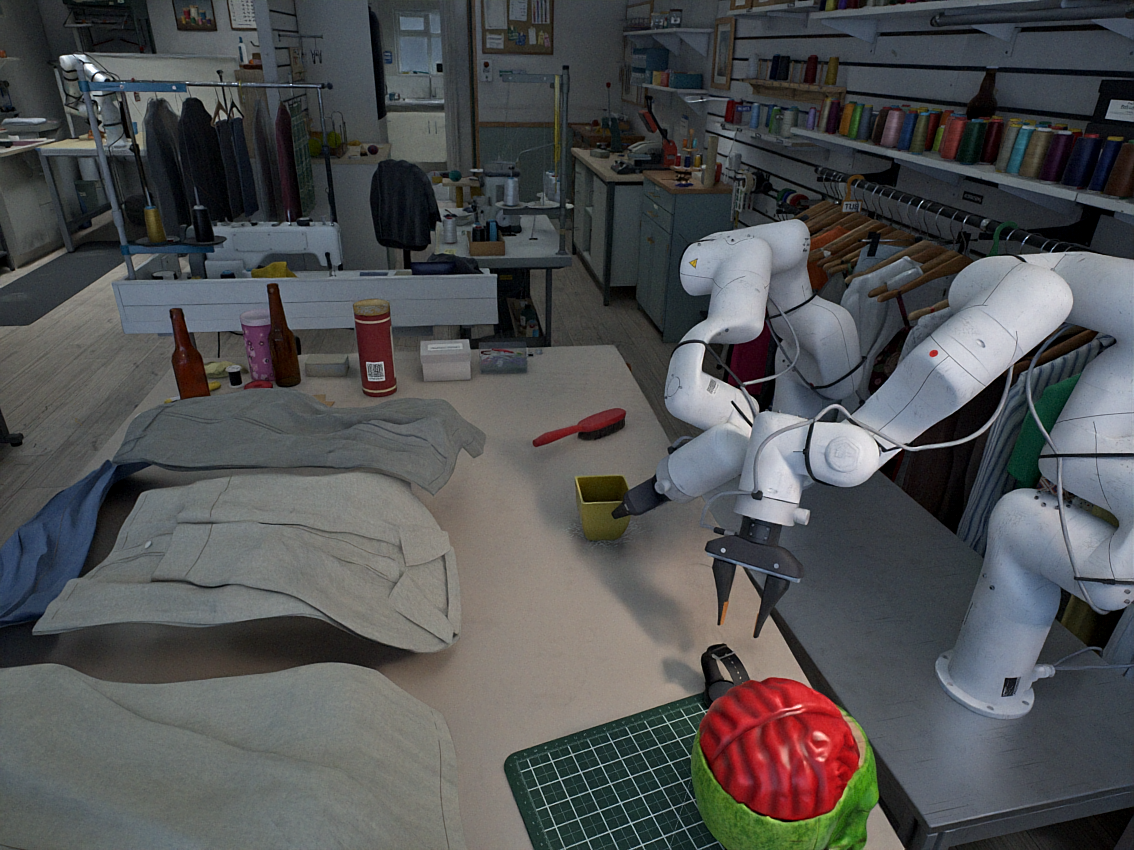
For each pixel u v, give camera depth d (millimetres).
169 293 2341
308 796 574
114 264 5745
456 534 1248
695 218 4130
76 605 831
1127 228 1747
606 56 6568
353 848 555
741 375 3069
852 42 2881
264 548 888
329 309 2435
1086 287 842
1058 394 1383
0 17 6436
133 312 2352
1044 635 966
